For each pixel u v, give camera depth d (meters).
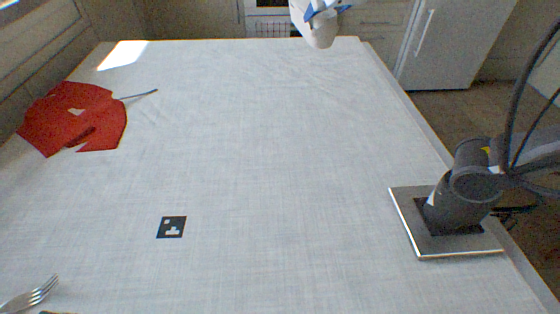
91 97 0.773
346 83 0.842
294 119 0.712
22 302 0.394
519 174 0.330
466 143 0.416
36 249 0.456
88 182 0.558
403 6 1.782
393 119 0.714
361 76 0.873
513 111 0.282
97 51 0.989
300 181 0.564
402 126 0.694
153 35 1.805
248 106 0.752
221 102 0.765
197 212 0.509
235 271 0.432
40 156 0.610
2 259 0.444
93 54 0.972
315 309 0.395
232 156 0.614
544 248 1.242
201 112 0.731
